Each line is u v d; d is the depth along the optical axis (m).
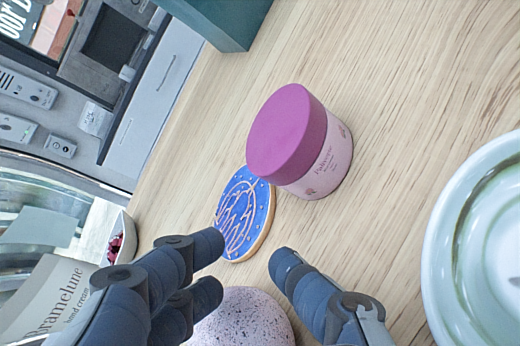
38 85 1.266
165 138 0.547
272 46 0.329
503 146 0.097
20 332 0.159
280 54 0.306
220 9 0.345
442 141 0.139
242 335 0.130
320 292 0.102
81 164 1.500
